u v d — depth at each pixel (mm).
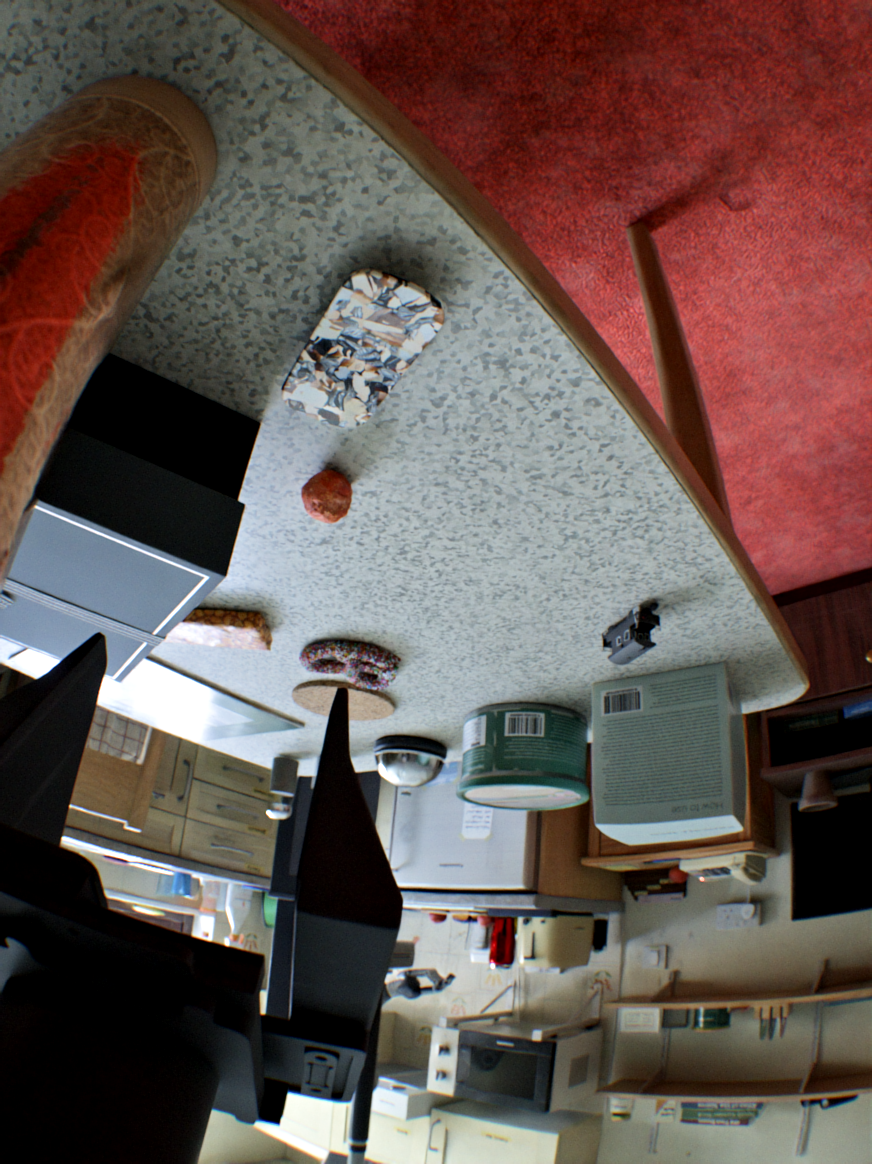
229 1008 109
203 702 696
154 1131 90
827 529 1523
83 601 303
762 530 1567
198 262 225
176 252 220
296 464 335
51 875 111
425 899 1927
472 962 2354
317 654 526
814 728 1646
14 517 116
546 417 290
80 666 173
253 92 161
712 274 952
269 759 919
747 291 967
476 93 730
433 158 193
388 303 224
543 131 775
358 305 226
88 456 244
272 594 465
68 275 120
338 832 140
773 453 1314
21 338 109
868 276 868
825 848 1512
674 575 396
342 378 259
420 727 708
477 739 620
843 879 1445
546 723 602
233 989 106
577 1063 1710
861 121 622
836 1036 1388
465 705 633
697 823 472
